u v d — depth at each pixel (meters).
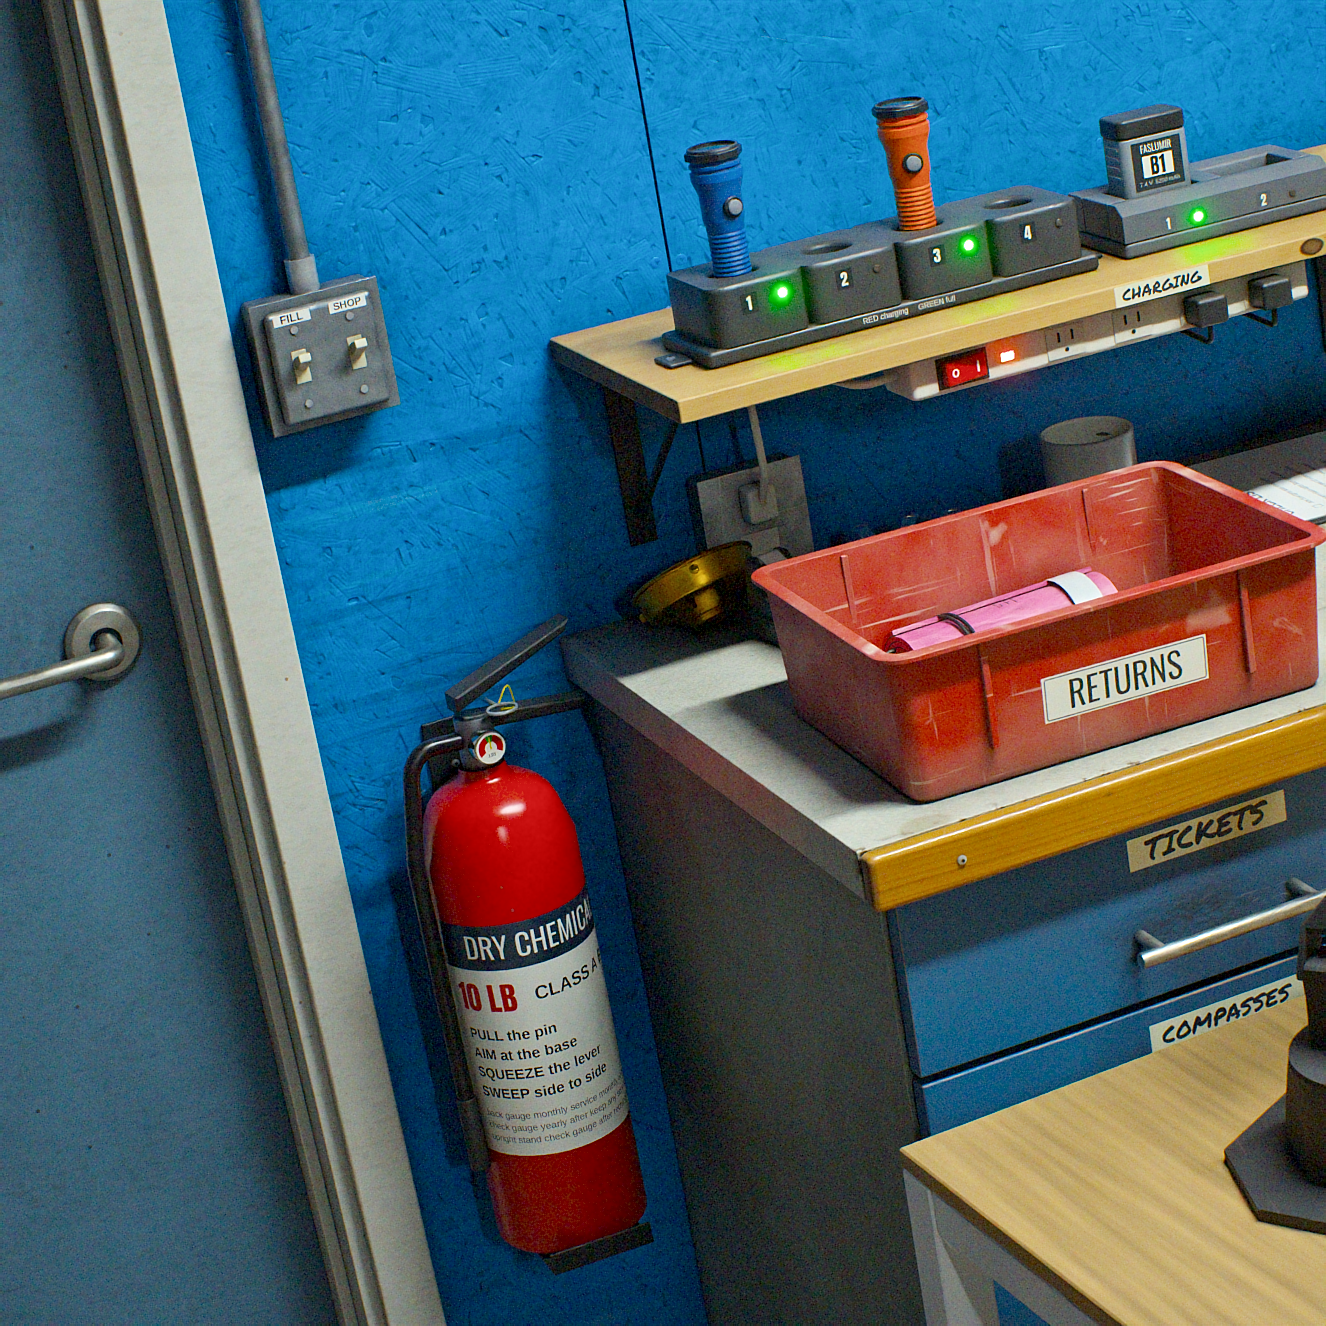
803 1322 2.739
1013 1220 2.129
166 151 2.545
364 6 2.591
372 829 2.774
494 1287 2.930
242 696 2.694
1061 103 2.839
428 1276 2.883
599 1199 2.771
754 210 2.759
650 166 2.715
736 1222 2.842
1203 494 2.518
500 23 2.636
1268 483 2.850
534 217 2.689
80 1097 2.819
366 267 2.647
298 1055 2.829
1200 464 2.932
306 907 2.751
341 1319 2.941
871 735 2.359
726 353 2.531
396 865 2.791
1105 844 2.334
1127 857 2.344
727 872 2.597
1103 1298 2.020
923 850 2.257
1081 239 2.710
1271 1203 2.074
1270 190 2.677
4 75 2.574
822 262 2.545
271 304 2.585
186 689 2.762
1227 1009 2.411
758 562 2.685
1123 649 2.331
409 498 2.712
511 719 2.691
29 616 2.696
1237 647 2.364
